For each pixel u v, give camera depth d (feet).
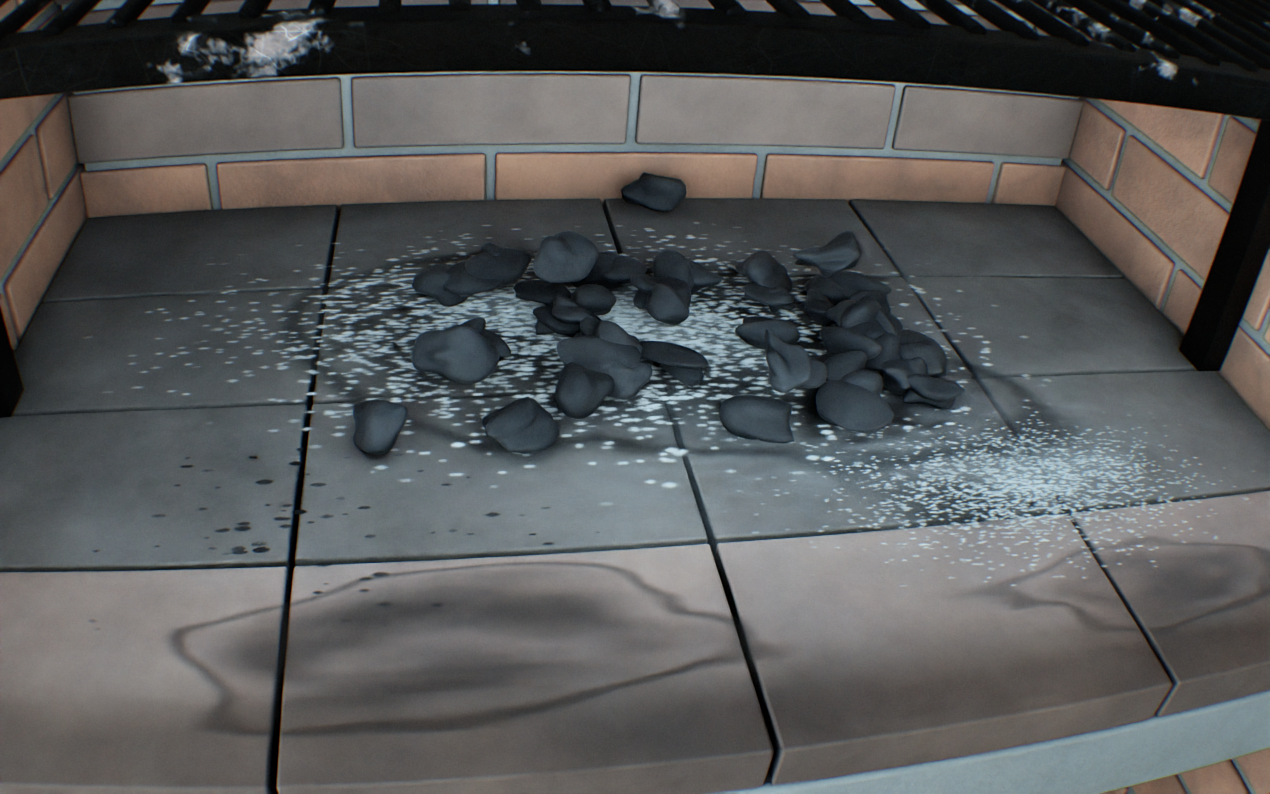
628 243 2.664
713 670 1.577
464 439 1.984
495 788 1.406
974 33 1.140
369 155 2.707
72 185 2.510
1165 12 1.382
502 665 1.555
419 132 2.677
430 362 1.938
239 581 1.641
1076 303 2.611
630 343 2.125
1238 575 1.805
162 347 2.155
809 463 2.000
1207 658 1.632
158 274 2.399
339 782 1.359
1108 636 1.671
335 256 2.515
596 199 2.860
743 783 1.500
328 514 1.788
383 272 2.466
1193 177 2.482
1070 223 3.019
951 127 2.913
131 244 2.512
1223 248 2.266
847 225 2.852
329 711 1.455
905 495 1.942
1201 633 1.681
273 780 1.379
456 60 1.039
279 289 2.385
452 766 1.401
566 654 1.583
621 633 1.626
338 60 1.016
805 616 1.680
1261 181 2.108
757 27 1.070
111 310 2.260
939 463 2.028
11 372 1.926
